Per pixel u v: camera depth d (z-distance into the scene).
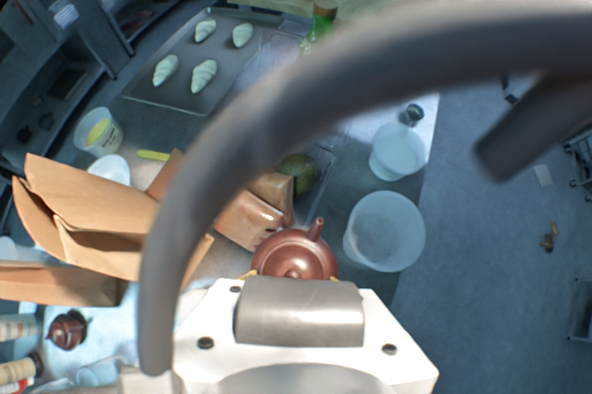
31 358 0.217
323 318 0.076
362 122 0.527
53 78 1.015
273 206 0.364
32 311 0.260
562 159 2.127
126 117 0.422
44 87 0.978
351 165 0.494
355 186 0.483
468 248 1.525
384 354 0.073
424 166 0.530
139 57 1.419
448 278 1.442
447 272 1.451
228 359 0.058
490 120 1.928
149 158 0.408
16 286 0.131
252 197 0.344
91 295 0.274
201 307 0.083
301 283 0.088
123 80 1.342
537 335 1.482
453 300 1.413
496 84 2.151
